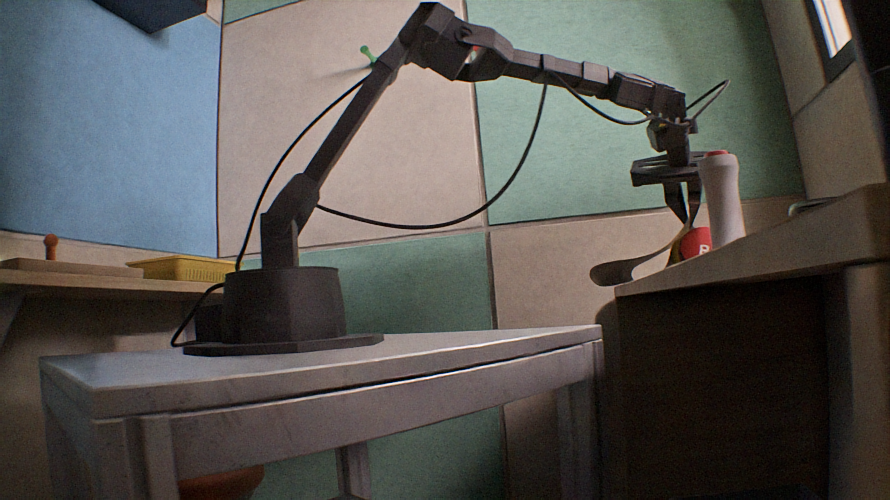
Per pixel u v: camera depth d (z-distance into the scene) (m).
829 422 0.877
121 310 0.953
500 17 1.140
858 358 0.108
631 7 1.065
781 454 0.892
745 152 0.984
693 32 1.027
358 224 1.187
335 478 1.156
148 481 0.240
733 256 0.214
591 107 0.604
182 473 0.254
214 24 1.311
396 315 1.148
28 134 0.760
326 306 0.535
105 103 0.940
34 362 0.742
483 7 1.152
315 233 1.213
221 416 0.275
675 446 0.950
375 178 1.185
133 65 1.018
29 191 0.762
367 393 0.345
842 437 0.817
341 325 0.566
